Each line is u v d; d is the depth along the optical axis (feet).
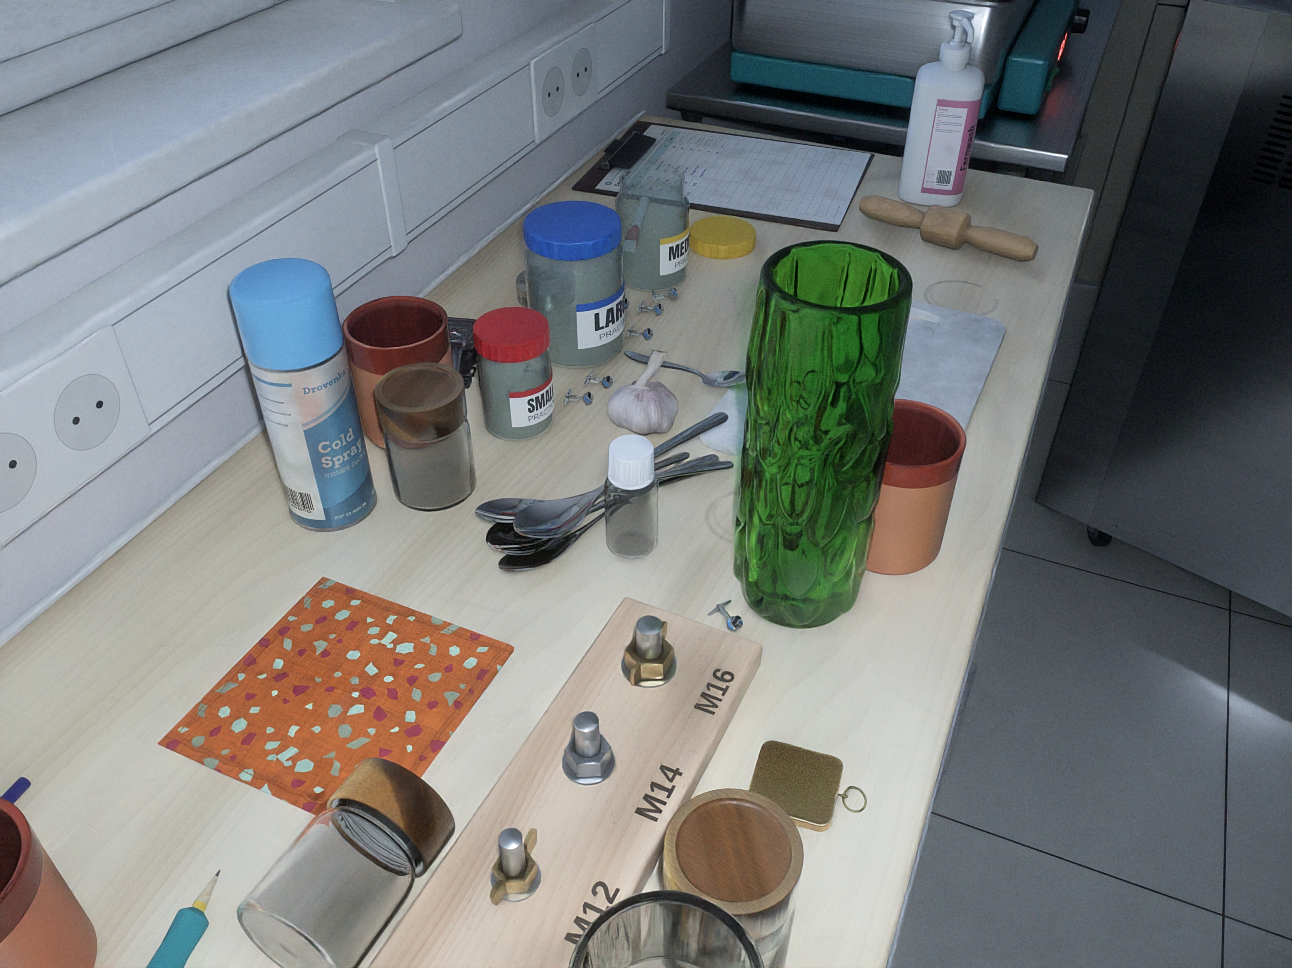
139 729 2.153
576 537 2.563
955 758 5.185
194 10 2.726
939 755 2.123
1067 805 4.987
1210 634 5.827
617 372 3.167
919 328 3.319
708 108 4.793
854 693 2.239
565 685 2.150
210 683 2.246
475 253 3.727
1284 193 4.552
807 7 4.490
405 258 3.393
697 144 4.467
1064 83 4.937
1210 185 4.730
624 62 4.185
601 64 4.005
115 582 2.474
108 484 2.510
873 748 2.132
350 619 2.385
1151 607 5.981
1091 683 5.555
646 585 2.481
